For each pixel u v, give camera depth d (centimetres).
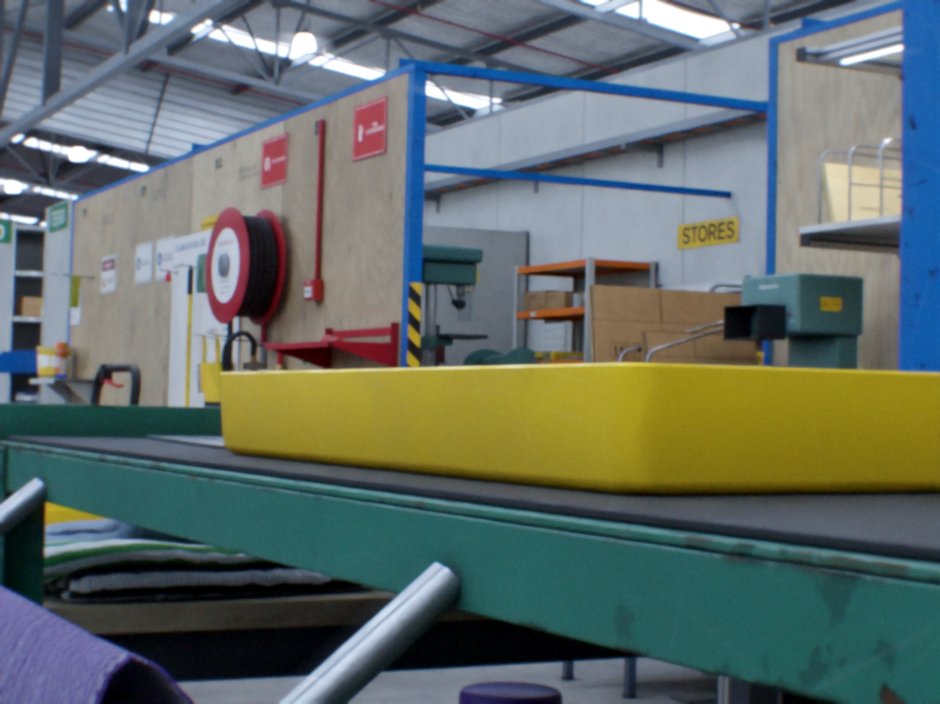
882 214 444.5
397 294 593.7
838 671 28.0
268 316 693.9
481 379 46.4
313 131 670.7
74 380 952.7
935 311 113.7
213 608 95.8
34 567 88.9
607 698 467.3
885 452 43.2
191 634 96.7
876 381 42.9
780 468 41.7
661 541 32.9
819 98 515.0
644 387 40.0
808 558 28.8
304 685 38.9
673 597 32.4
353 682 39.0
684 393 40.4
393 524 43.8
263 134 721.9
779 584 29.5
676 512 34.4
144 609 94.0
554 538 36.5
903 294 116.6
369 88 622.9
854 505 38.1
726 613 30.9
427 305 649.1
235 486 54.7
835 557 28.2
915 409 43.6
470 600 39.8
